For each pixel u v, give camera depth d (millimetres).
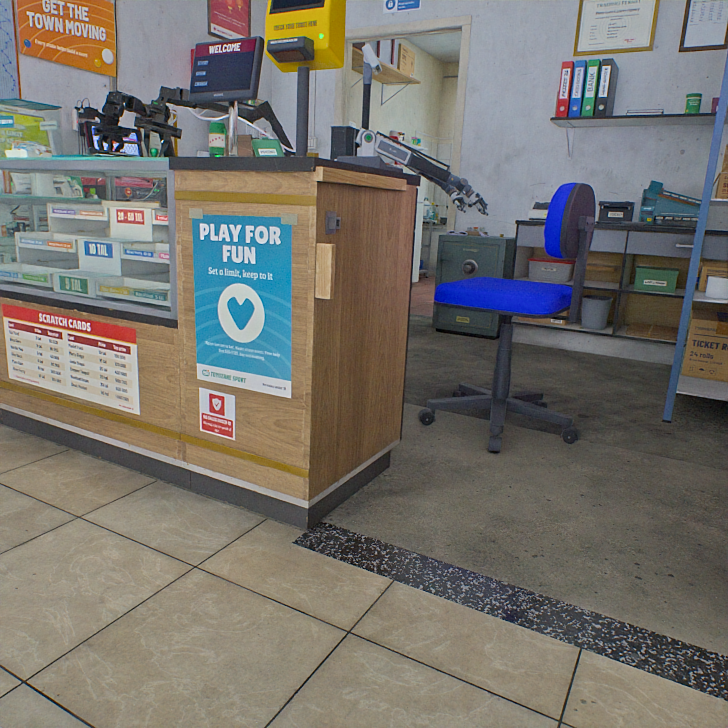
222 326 1494
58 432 1970
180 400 1619
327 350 1434
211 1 4227
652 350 3550
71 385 1838
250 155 1795
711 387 2523
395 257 1678
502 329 2250
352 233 1451
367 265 1543
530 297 1979
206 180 1432
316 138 4814
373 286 1590
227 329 1488
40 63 3255
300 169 1279
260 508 1590
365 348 1605
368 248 1533
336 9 1276
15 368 1967
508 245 3845
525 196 4130
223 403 1541
